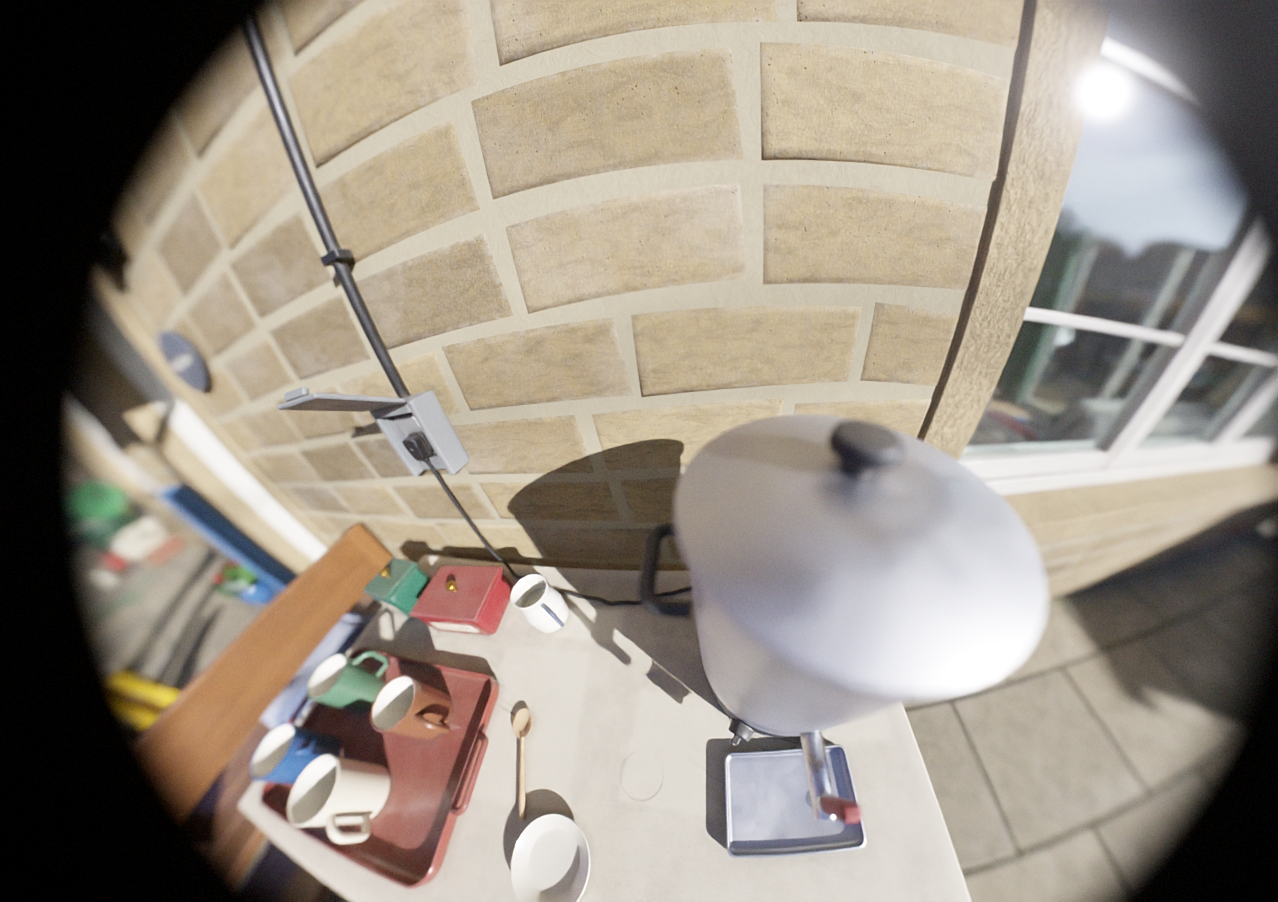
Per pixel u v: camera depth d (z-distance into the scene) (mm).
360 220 227
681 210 250
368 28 110
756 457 183
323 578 500
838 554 114
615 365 359
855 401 374
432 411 376
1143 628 613
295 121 145
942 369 331
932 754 584
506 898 156
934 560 103
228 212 180
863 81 159
